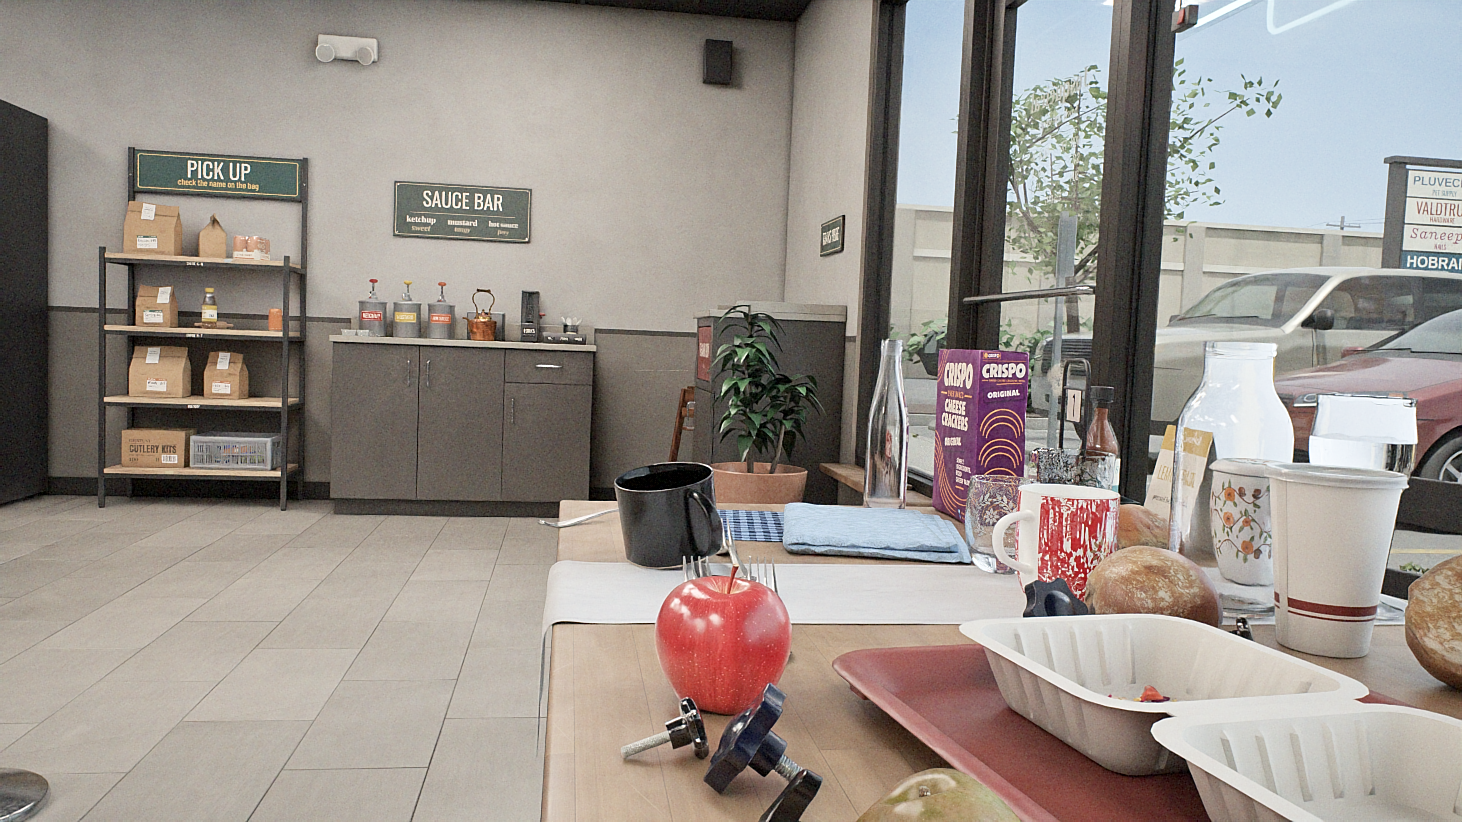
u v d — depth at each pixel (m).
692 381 6.229
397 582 4.089
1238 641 0.632
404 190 5.910
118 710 2.635
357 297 5.928
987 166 3.456
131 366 5.511
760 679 0.599
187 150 5.750
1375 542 0.765
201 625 3.404
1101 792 0.514
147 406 5.440
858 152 4.719
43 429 5.667
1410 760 0.506
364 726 2.595
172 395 5.551
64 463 5.769
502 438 5.553
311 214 5.863
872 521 1.211
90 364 5.753
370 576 4.170
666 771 0.525
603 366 6.149
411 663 3.101
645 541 0.974
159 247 5.493
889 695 0.588
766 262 6.244
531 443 5.575
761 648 0.594
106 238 5.722
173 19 5.695
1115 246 2.495
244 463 5.562
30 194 5.457
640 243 6.131
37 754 2.351
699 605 0.598
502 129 5.978
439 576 4.217
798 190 5.959
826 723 0.601
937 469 1.413
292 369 5.904
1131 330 2.504
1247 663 0.616
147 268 5.761
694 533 0.975
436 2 5.881
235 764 2.341
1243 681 0.614
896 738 0.582
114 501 5.647
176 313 5.630
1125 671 0.666
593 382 6.147
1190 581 0.802
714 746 0.560
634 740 0.564
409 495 5.504
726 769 0.492
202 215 5.783
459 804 2.187
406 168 5.918
